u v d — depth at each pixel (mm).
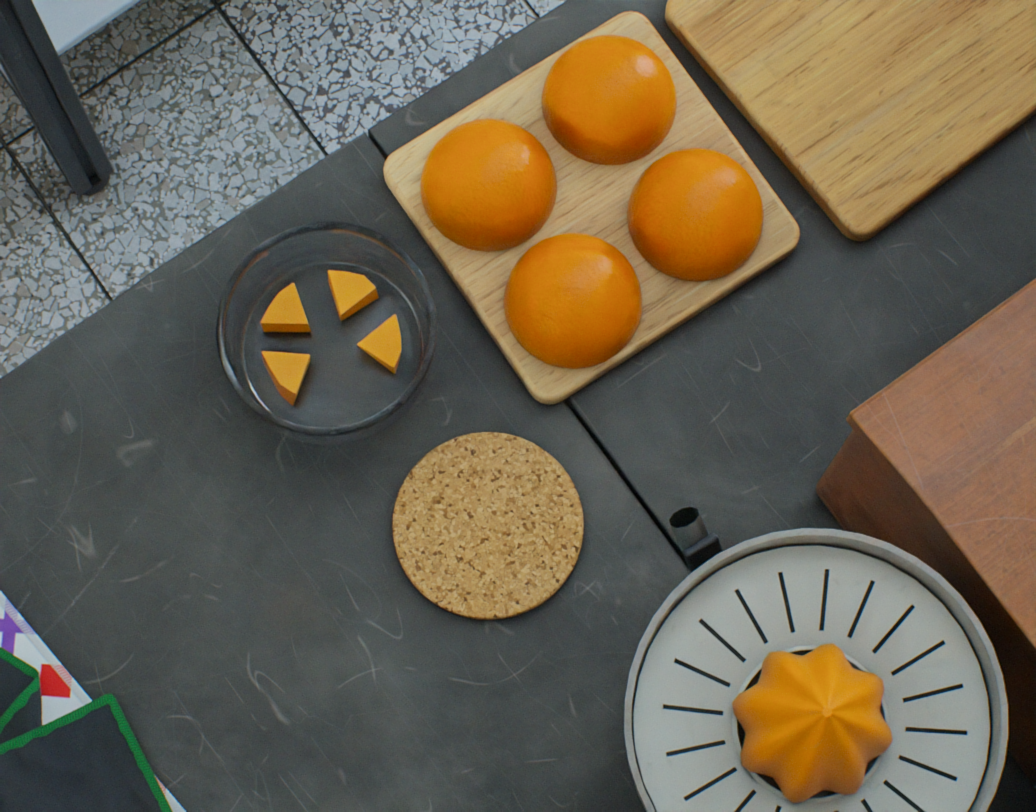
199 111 2208
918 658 1017
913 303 1234
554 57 1251
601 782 1175
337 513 1207
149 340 1229
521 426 1218
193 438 1216
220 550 1203
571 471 1213
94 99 2210
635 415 1220
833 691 982
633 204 1217
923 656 1017
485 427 1218
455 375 1224
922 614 1031
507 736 1181
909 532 1085
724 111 1259
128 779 1170
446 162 1207
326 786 1174
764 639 1022
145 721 1182
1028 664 1040
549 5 2234
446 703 1184
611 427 1218
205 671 1188
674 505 1209
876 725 994
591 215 1230
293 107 2209
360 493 1210
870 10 1256
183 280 1236
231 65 2219
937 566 1078
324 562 1201
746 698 1009
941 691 1013
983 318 1057
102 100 2210
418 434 1217
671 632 1028
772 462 1214
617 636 1193
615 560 1202
